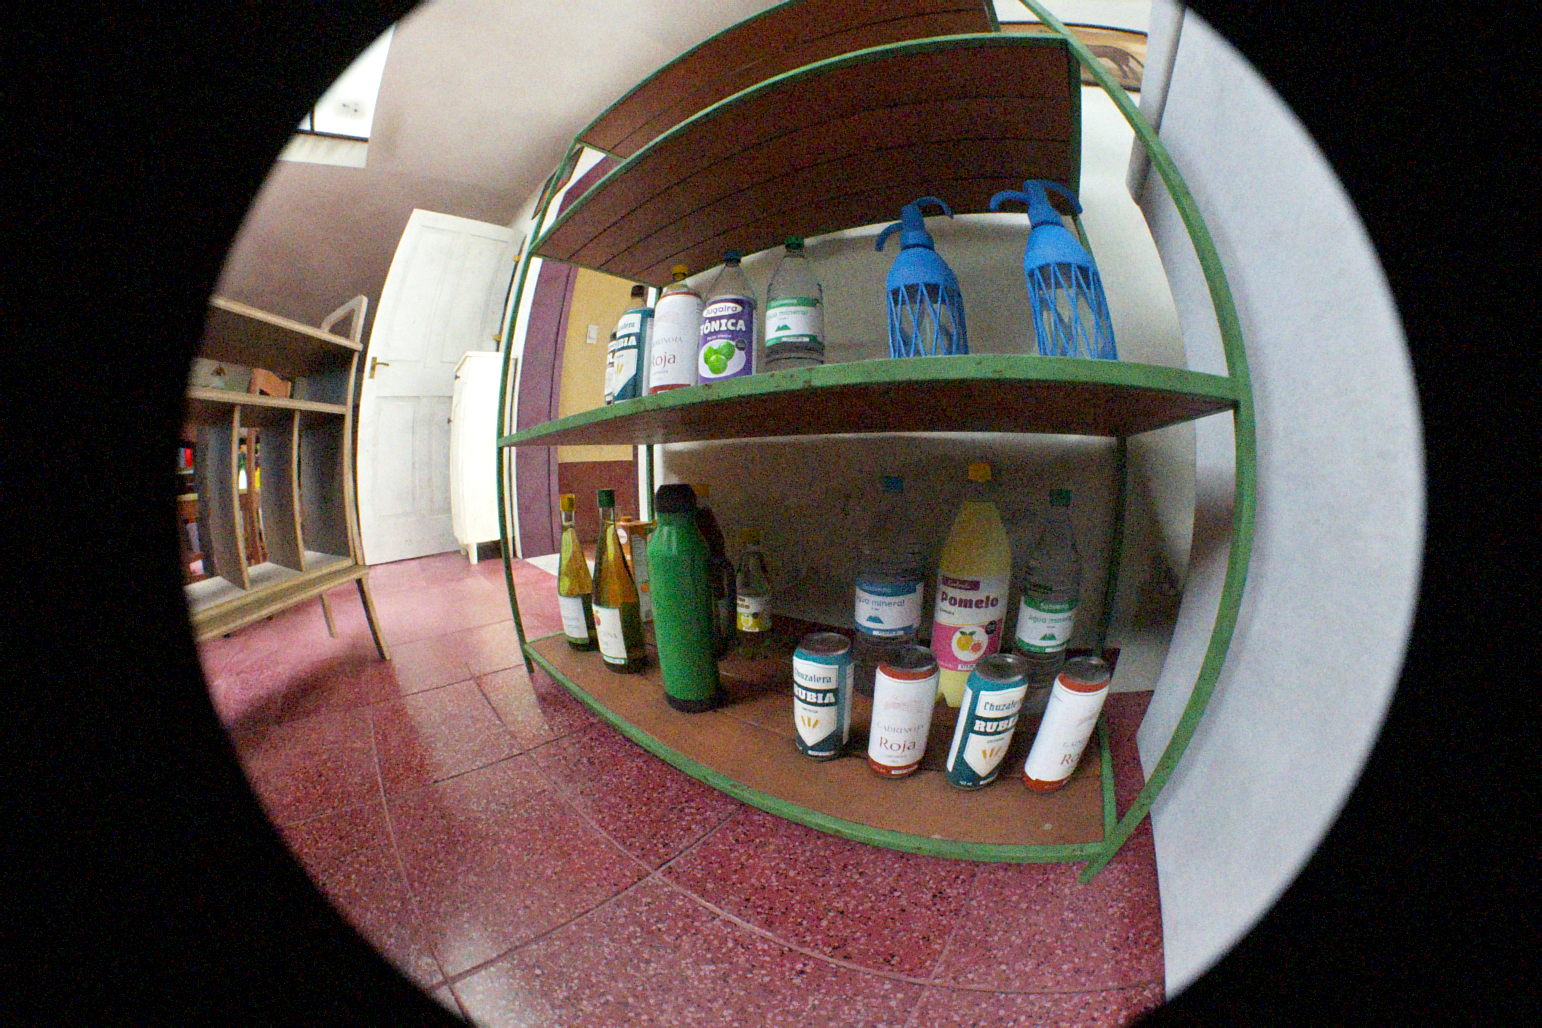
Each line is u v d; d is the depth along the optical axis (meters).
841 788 0.358
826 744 0.404
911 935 0.162
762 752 0.430
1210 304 0.182
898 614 0.538
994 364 0.211
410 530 1.279
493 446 1.488
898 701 0.353
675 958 0.127
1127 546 0.507
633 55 0.803
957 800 0.308
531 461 1.627
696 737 0.452
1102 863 0.146
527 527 1.616
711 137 0.368
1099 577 0.537
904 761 0.356
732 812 0.377
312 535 0.337
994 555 0.476
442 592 0.965
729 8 0.592
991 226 0.564
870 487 0.741
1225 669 0.157
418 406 1.292
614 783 0.393
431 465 1.421
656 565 0.498
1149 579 0.480
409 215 1.163
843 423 0.531
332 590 0.597
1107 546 0.528
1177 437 0.437
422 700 0.390
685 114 0.565
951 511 0.671
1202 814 0.088
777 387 0.285
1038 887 0.175
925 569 0.700
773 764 0.406
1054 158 0.312
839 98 0.292
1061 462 0.567
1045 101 0.200
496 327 1.695
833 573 0.790
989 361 0.213
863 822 0.297
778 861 0.291
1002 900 0.177
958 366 0.223
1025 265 0.345
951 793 0.322
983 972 0.089
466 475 1.357
